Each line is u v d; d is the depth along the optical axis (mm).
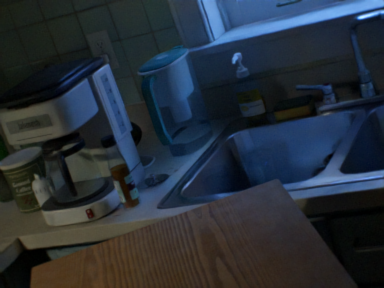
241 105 2337
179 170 2186
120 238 1690
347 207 1754
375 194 1719
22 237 2117
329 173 1852
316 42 2290
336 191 1760
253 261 1418
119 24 2502
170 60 2206
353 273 1834
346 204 1752
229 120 2439
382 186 1712
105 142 1990
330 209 1770
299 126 2251
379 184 1725
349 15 2191
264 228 1521
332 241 1832
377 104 2157
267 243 1463
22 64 2685
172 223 1675
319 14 2292
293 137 2268
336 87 2313
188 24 2410
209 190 2152
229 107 2456
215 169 2201
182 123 2535
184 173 2154
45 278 1628
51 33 2601
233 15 2473
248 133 2313
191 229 1619
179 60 2220
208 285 1391
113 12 2494
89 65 2069
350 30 2138
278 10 2417
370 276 1821
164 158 2313
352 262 1824
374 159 2077
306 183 1842
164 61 2206
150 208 2008
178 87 2217
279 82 2369
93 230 2025
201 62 2440
